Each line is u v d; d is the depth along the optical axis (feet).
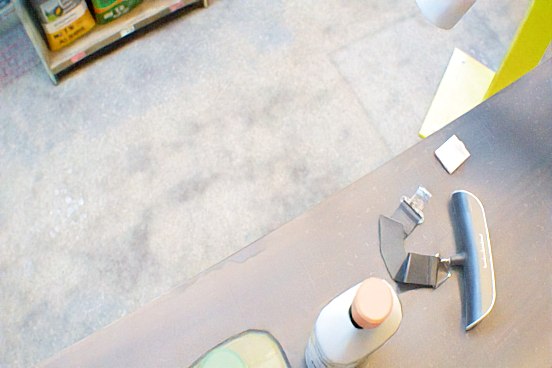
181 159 4.980
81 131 5.144
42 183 4.839
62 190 4.803
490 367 1.264
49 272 4.385
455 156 1.564
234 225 4.653
